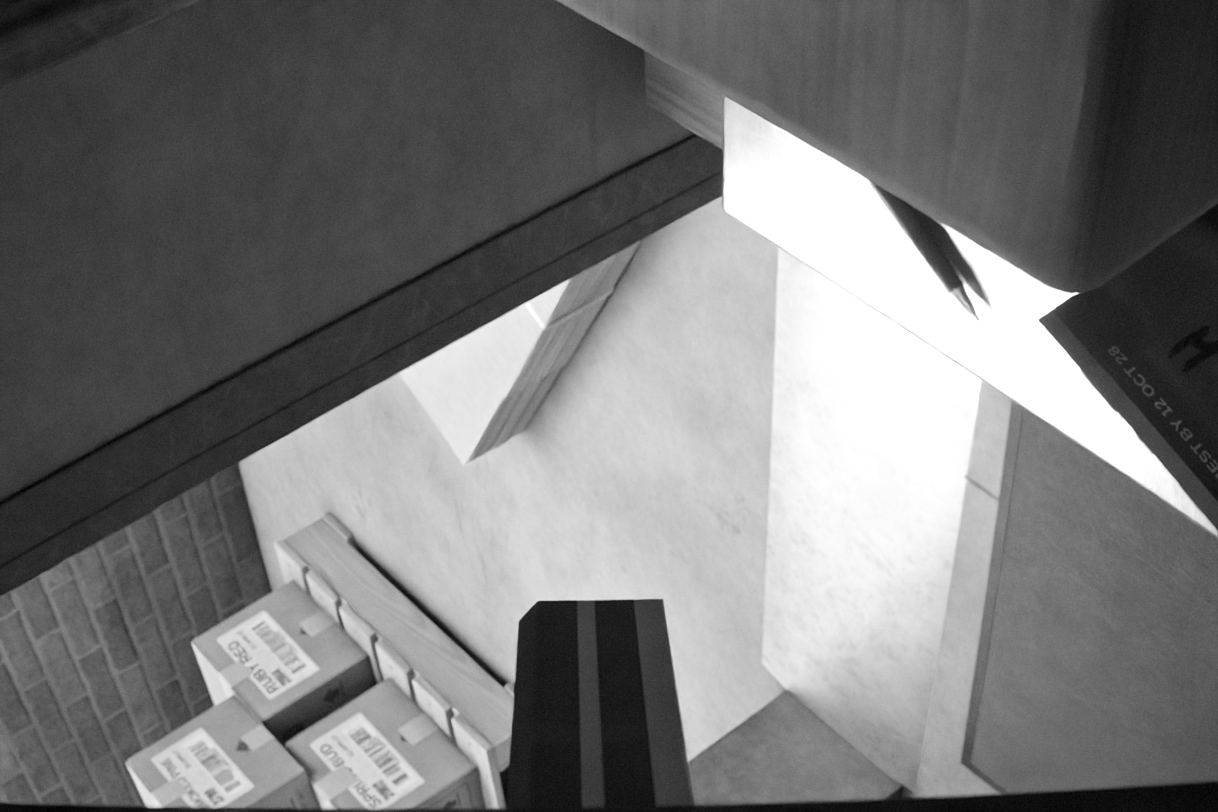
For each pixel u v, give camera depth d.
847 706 2.012
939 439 1.624
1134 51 0.117
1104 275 0.132
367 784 2.850
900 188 0.141
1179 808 0.106
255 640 3.118
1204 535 1.384
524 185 1.036
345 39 0.885
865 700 1.971
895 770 1.994
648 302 1.949
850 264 0.830
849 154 0.144
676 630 2.299
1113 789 0.108
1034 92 0.123
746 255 1.747
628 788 0.131
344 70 0.896
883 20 0.133
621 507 2.255
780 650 2.083
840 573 1.883
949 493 1.656
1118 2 0.114
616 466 2.210
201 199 0.876
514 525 2.577
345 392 1.020
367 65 0.904
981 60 0.126
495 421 2.218
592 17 0.166
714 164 1.143
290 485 3.420
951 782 1.911
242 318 0.939
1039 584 1.601
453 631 3.038
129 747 3.888
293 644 3.104
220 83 0.846
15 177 0.791
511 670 2.893
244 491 3.716
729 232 1.751
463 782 2.866
